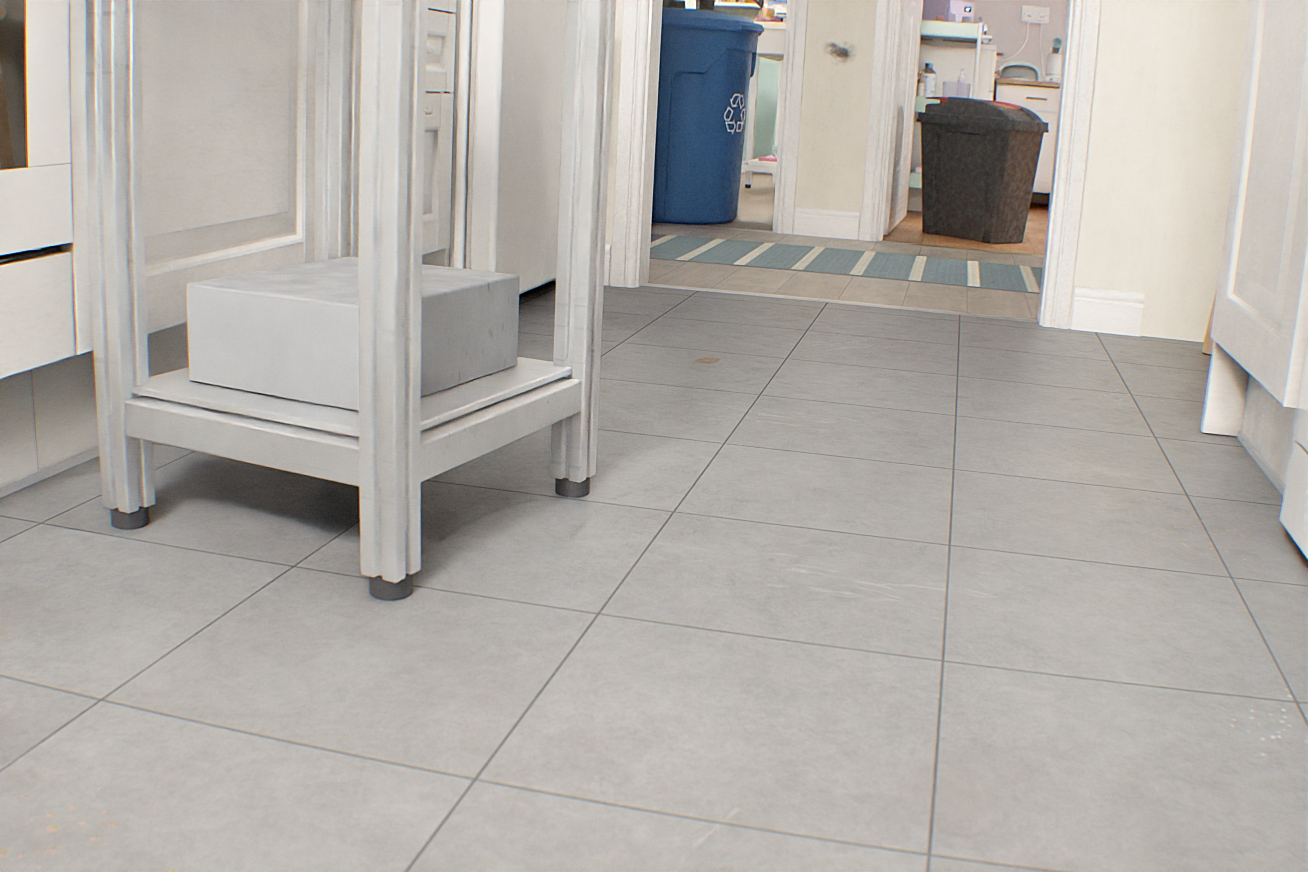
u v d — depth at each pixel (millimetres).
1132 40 2629
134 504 1261
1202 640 1133
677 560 1279
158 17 1415
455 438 1187
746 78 4485
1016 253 4230
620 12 2874
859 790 862
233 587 1144
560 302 1405
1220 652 1107
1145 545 1388
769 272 3395
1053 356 2461
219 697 937
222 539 1261
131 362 1238
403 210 1052
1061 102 2710
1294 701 1010
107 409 1239
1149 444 1829
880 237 4358
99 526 1272
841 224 4336
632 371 2119
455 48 2316
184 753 852
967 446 1765
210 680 962
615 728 933
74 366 1447
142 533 1261
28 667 955
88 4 1141
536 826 799
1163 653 1102
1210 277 2705
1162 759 913
